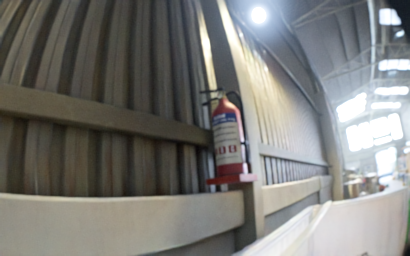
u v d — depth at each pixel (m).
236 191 0.929
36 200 0.402
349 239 1.098
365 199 1.035
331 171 4.200
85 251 0.448
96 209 0.498
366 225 1.009
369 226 0.988
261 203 0.948
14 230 0.347
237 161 0.869
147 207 0.600
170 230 0.635
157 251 0.594
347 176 6.062
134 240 0.546
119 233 0.522
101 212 0.505
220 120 0.925
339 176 4.013
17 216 0.361
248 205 0.926
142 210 0.587
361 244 0.995
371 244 0.926
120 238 0.520
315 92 4.745
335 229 1.211
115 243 0.507
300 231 1.187
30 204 0.390
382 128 14.167
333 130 4.262
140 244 0.555
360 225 1.048
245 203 0.940
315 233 1.335
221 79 1.131
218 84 1.144
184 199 0.703
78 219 0.460
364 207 1.057
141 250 0.552
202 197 0.764
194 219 0.714
